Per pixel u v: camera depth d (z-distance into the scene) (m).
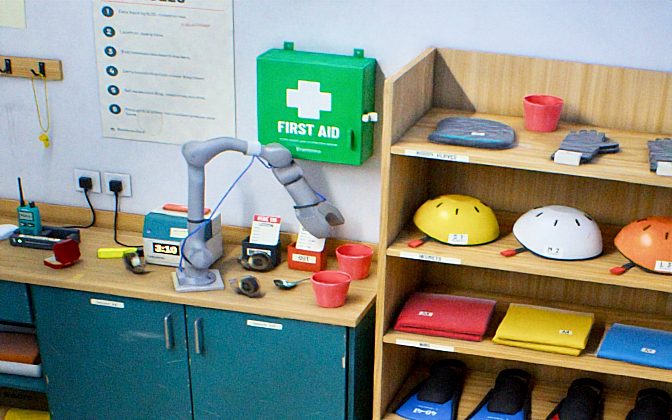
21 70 3.755
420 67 3.376
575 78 3.481
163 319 3.721
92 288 3.685
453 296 3.780
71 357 3.874
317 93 3.529
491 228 3.511
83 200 4.022
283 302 3.654
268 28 3.558
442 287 3.950
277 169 3.601
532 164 3.222
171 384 3.866
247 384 3.813
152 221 3.749
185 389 3.868
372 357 3.915
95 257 3.848
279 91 3.545
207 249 3.637
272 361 3.743
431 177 3.746
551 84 3.504
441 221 3.469
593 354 3.620
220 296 3.662
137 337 3.780
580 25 3.396
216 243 3.840
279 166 3.585
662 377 3.542
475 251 3.476
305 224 3.721
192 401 3.905
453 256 3.435
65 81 3.772
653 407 3.899
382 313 3.580
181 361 3.805
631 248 3.417
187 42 3.621
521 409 3.917
